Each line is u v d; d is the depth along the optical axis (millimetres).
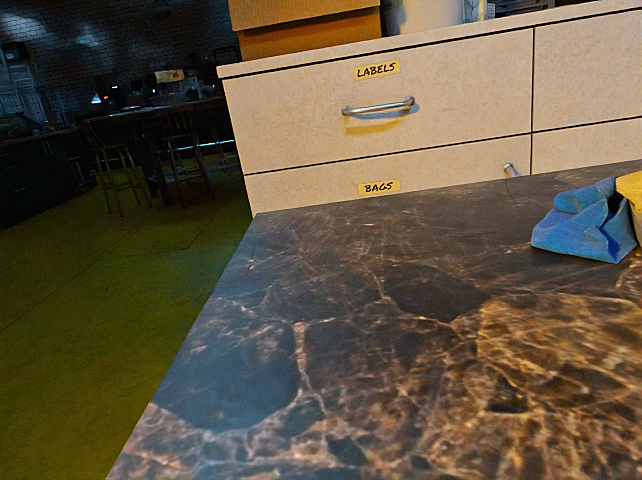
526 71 828
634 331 286
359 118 873
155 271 2871
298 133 888
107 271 3014
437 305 354
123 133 7874
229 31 9548
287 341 339
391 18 1074
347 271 440
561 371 262
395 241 495
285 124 883
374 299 379
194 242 3316
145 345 2007
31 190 5151
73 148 6236
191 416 276
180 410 283
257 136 894
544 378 259
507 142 879
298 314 375
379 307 365
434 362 288
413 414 249
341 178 920
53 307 2579
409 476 212
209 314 400
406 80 843
